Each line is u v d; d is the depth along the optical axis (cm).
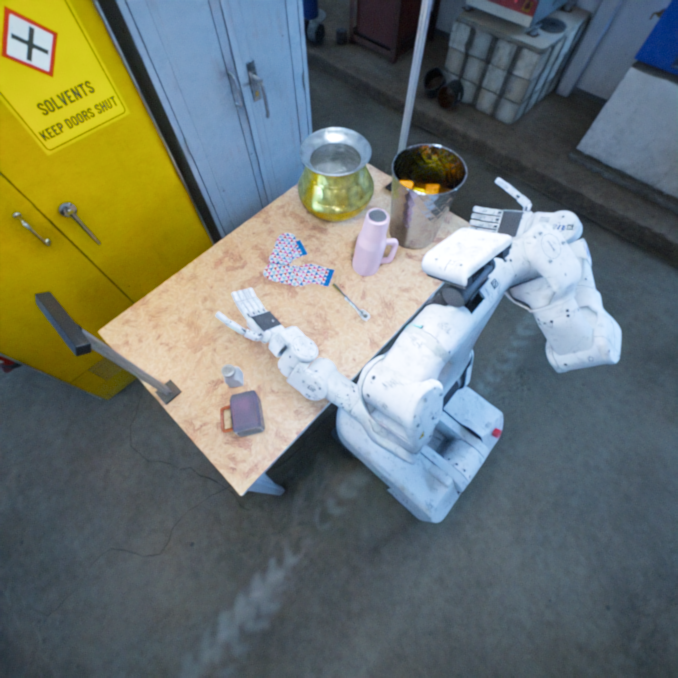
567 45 236.9
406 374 62.8
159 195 124.3
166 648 138.7
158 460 169.9
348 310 120.1
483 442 135.2
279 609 143.2
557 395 179.2
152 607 144.6
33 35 78.2
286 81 131.2
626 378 182.2
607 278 209.7
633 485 160.0
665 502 156.7
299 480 164.4
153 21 91.3
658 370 183.7
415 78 106.8
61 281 118.9
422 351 62.0
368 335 115.7
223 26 103.8
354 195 123.3
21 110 84.7
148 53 95.0
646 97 196.2
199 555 152.2
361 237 112.1
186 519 158.5
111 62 91.0
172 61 100.4
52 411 181.9
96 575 150.0
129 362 86.0
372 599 143.9
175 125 112.2
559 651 135.3
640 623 138.3
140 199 120.2
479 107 264.8
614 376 182.9
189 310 121.6
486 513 156.5
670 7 172.0
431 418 64.9
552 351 83.1
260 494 162.2
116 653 138.5
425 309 67.9
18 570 151.5
